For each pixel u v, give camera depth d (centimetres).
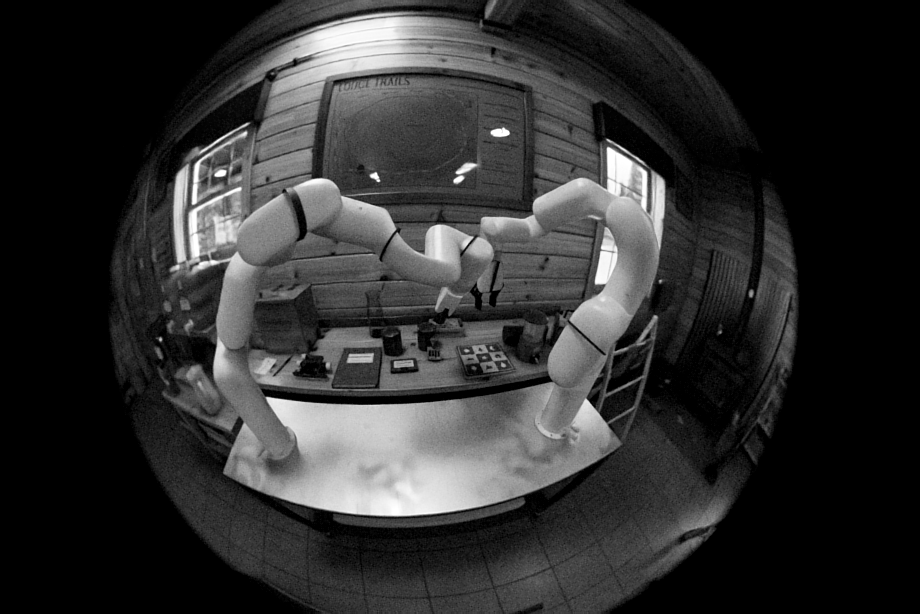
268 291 71.1
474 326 105.2
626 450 98.7
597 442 43.6
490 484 37.2
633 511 51.4
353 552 46.1
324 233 32.9
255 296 29.9
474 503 32.7
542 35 45.9
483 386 70.3
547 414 49.6
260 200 66.1
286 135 57.0
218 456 54.1
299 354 74.0
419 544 59.2
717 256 103.3
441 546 59.0
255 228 21.0
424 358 80.3
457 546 59.2
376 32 39.2
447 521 57.5
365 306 97.9
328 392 60.2
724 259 93.2
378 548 52.7
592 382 41.1
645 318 149.9
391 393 64.4
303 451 38.2
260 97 36.0
